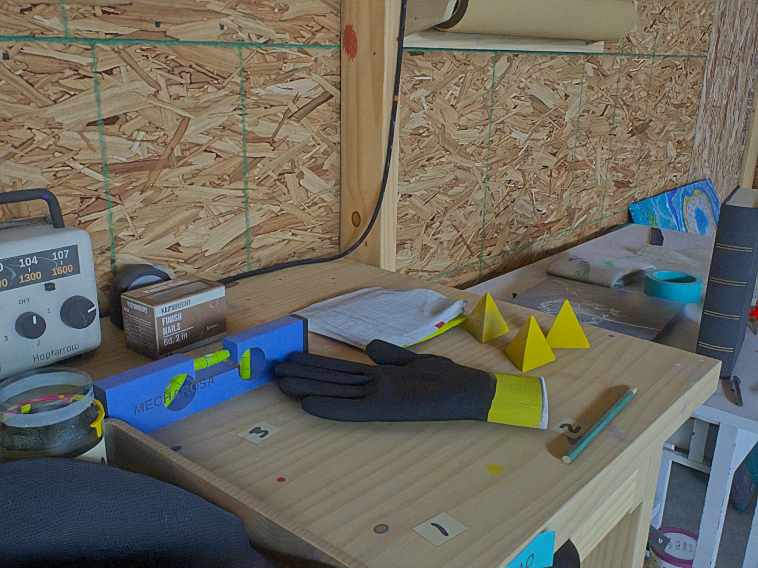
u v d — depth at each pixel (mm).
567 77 1604
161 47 850
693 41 2129
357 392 636
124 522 423
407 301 890
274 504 512
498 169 1473
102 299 866
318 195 1101
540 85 1524
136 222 877
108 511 418
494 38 1325
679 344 1130
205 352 704
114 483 426
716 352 1003
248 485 534
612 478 583
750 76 2632
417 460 571
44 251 677
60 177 794
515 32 1219
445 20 1079
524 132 1518
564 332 797
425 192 1304
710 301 993
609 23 1421
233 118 950
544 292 1306
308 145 1062
